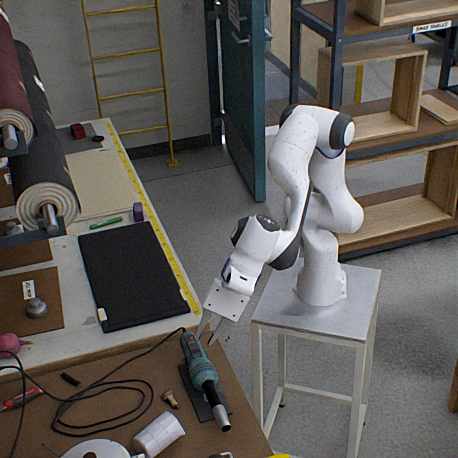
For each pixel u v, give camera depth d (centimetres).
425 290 357.5
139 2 439.6
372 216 401.8
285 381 288.0
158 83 472.9
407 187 431.9
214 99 492.1
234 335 334.2
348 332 214.4
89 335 204.9
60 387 187.6
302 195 176.4
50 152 201.9
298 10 337.4
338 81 316.0
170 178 471.7
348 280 236.6
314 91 574.8
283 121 188.9
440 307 345.7
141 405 180.8
